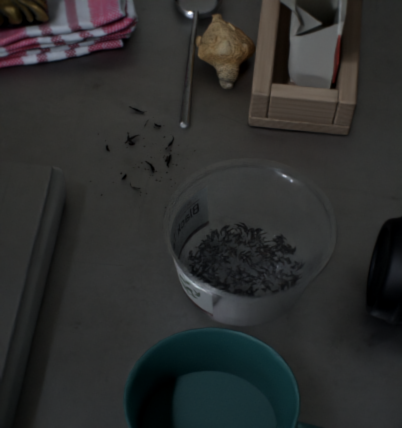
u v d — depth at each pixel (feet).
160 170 2.378
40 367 2.172
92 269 2.270
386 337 2.217
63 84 2.473
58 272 2.265
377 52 2.532
